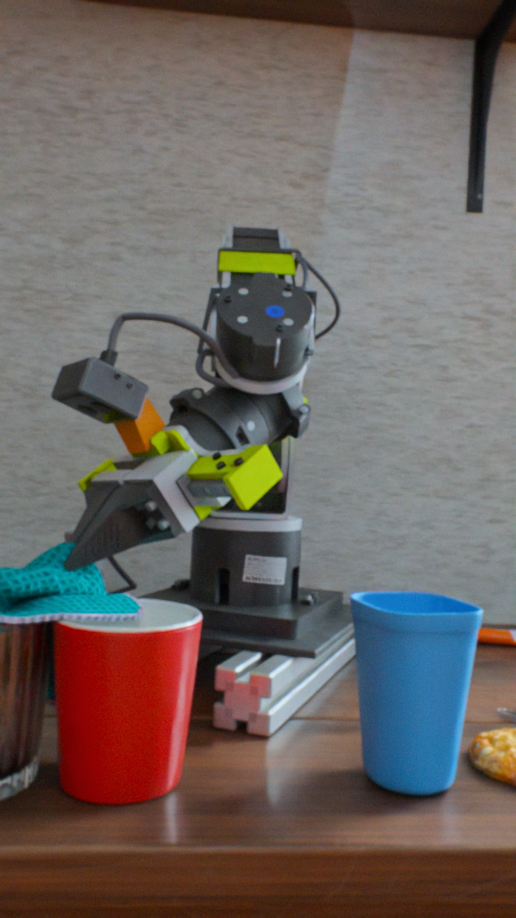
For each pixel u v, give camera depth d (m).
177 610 0.423
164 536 0.428
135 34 0.905
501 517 0.944
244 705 0.468
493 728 0.501
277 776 0.407
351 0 0.871
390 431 0.932
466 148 0.942
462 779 0.415
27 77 0.893
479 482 0.942
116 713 0.360
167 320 0.437
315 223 0.924
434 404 0.937
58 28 0.896
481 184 0.940
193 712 0.505
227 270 0.643
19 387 0.890
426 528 0.935
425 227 0.937
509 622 0.945
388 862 0.339
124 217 0.902
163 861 0.329
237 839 0.338
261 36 0.919
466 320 0.941
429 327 0.937
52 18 0.896
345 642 0.658
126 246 0.902
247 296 0.461
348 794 0.389
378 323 0.931
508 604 0.945
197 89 0.911
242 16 0.910
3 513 0.887
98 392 0.420
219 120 0.914
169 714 0.373
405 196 0.935
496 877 0.343
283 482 0.585
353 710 0.524
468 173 0.939
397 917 0.368
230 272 0.649
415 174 0.936
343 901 0.337
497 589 0.943
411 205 0.935
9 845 0.326
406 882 0.339
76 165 0.897
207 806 0.368
